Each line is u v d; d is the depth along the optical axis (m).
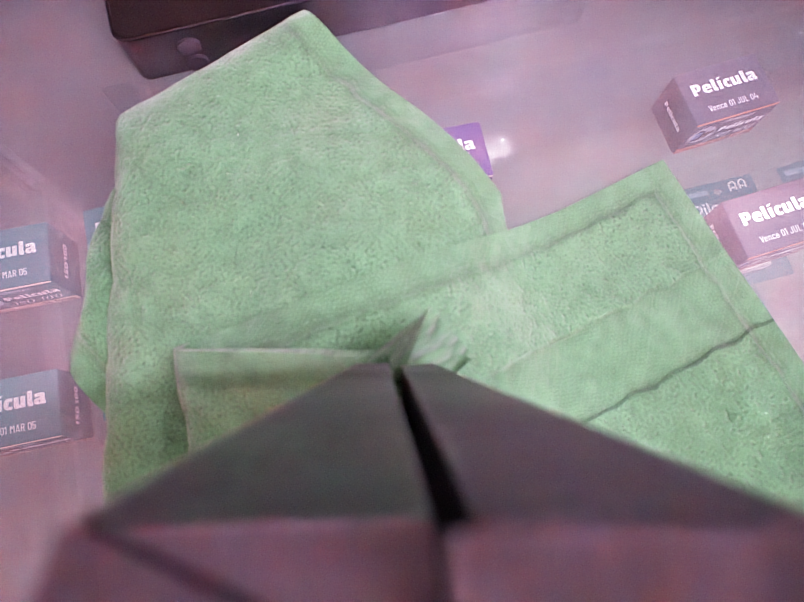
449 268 0.159
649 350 0.175
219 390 0.151
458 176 0.168
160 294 0.164
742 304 0.181
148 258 0.165
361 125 0.174
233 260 0.163
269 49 0.182
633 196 0.190
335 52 0.184
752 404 0.171
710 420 0.170
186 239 0.165
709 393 0.172
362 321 0.149
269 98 0.179
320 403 0.073
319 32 0.182
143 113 0.176
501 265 0.171
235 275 0.162
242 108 0.177
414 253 0.160
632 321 0.177
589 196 0.190
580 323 0.176
